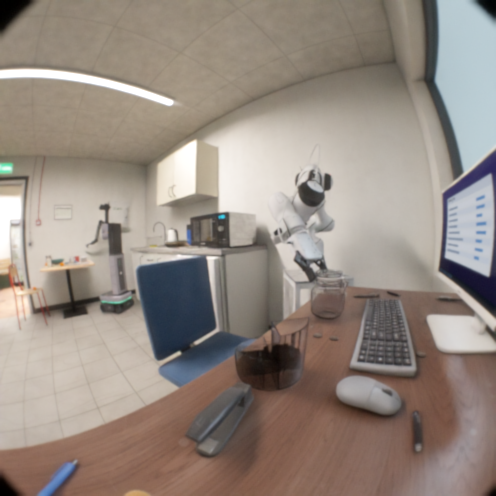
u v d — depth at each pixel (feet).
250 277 5.463
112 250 7.549
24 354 2.878
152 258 7.023
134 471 0.358
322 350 1.323
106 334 5.568
